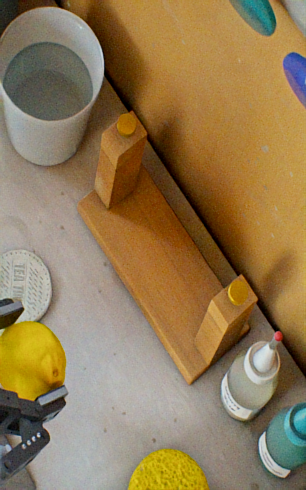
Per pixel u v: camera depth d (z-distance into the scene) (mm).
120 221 979
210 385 956
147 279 965
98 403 938
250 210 924
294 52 678
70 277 971
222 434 944
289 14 696
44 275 962
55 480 912
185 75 910
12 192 989
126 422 936
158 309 957
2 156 999
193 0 839
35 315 949
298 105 780
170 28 894
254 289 993
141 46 956
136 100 1020
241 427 948
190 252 978
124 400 942
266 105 819
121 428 933
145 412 941
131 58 986
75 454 921
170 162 1020
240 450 941
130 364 953
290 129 805
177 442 936
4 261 961
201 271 974
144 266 968
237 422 949
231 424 947
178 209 1006
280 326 982
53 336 874
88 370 946
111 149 902
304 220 852
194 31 861
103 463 922
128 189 978
